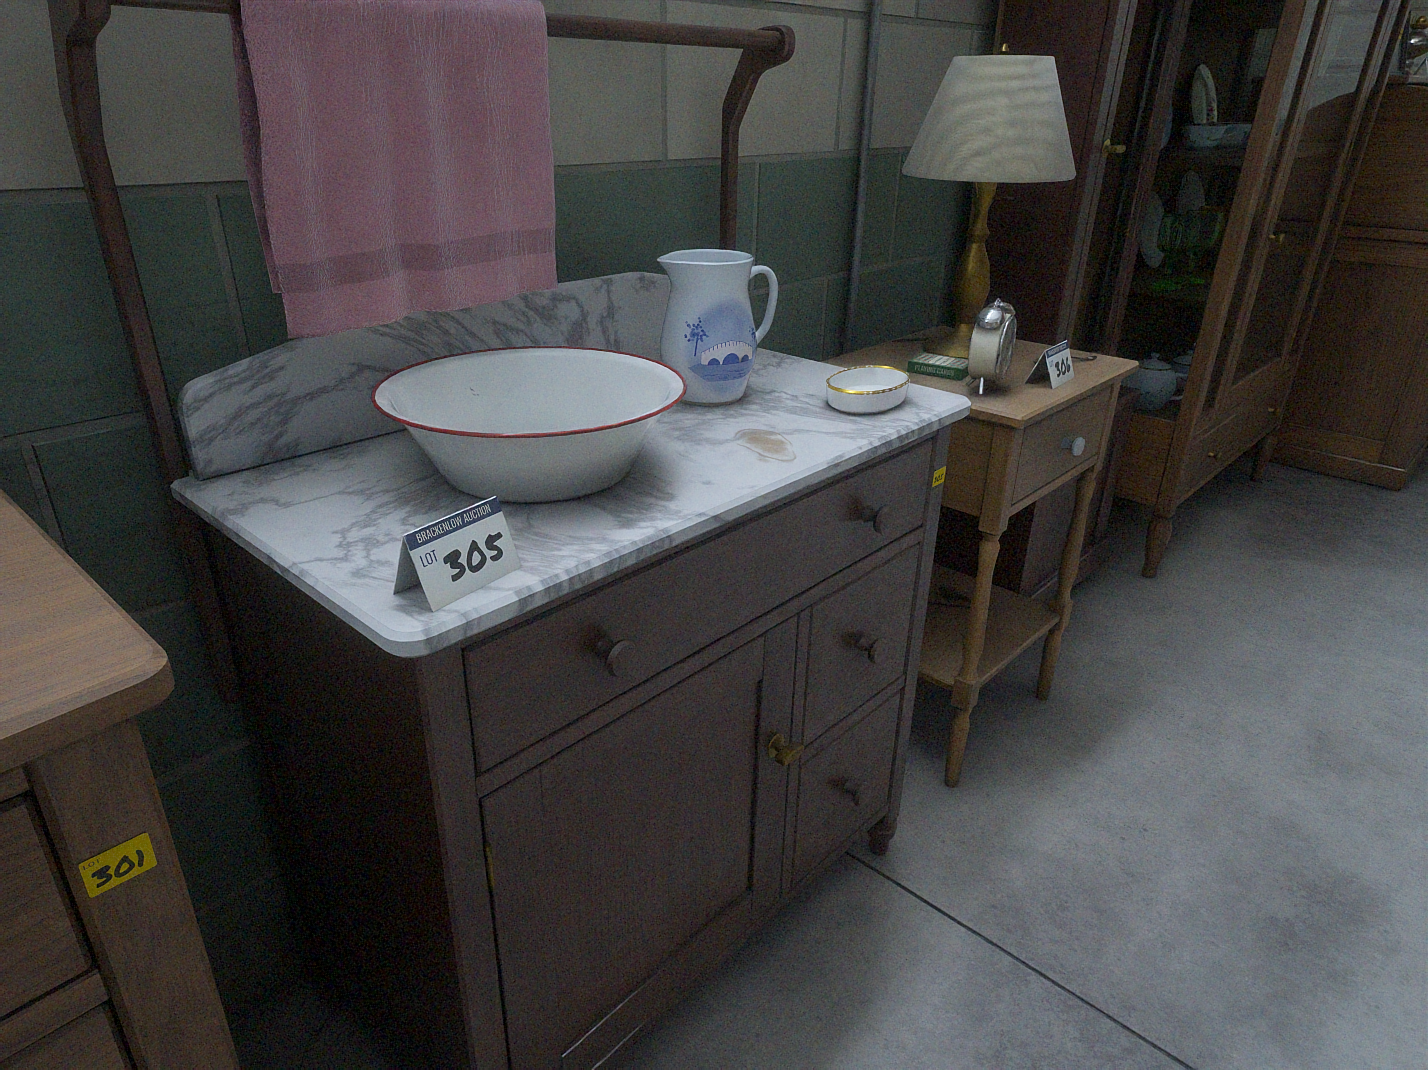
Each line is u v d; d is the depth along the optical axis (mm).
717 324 1086
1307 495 2892
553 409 1022
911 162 1493
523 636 756
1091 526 2241
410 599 697
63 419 865
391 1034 1068
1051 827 1565
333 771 940
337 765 925
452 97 900
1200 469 2376
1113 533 2623
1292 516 2746
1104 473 2189
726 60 1322
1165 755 1741
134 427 909
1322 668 2017
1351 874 1485
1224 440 2465
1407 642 2119
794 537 1008
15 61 765
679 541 830
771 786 1144
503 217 971
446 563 692
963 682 1551
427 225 903
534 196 990
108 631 458
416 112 864
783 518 981
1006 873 1471
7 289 806
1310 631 2156
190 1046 525
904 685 1343
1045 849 1519
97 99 755
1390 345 2843
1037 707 1871
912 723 1817
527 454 801
